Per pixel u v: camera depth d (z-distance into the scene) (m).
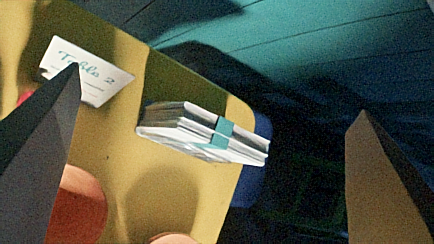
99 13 1.011
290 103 1.344
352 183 0.076
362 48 0.757
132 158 0.482
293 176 1.719
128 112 0.479
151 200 0.499
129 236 0.476
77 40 0.433
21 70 0.388
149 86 0.498
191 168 0.540
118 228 0.466
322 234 1.553
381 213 0.064
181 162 0.529
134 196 0.483
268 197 1.617
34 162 0.052
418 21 0.568
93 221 0.416
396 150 0.067
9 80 0.378
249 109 0.609
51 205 0.064
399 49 0.694
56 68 0.362
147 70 0.496
